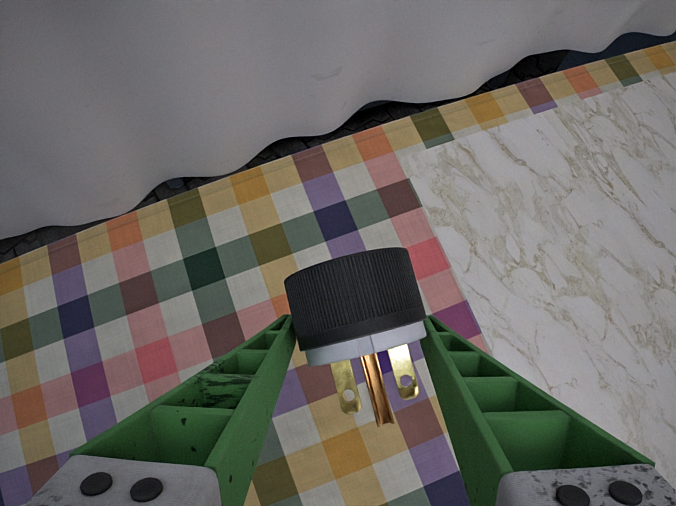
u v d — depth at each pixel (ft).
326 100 1.222
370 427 1.132
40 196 1.086
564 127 1.409
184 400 0.271
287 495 1.080
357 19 0.996
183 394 0.270
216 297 1.230
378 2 1.002
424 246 1.281
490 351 1.193
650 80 1.483
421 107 4.887
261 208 1.311
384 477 1.095
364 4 0.969
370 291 0.348
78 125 0.925
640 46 2.854
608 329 1.210
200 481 0.179
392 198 1.325
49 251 1.265
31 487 1.064
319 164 1.357
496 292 1.240
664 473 1.089
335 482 1.091
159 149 1.173
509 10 1.095
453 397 0.284
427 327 0.400
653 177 1.361
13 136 0.839
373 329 0.340
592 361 1.183
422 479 1.094
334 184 1.337
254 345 0.364
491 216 1.309
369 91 1.364
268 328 0.396
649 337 1.204
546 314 1.223
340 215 1.307
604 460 0.205
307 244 1.279
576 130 1.407
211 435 0.241
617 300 1.236
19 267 1.249
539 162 1.367
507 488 0.177
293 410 1.143
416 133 1.394
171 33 0.786
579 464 0.223
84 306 1.217
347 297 0.345
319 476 1.095
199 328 1.204
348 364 0.407
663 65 1.511
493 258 1.270
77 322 1.203
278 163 1.356
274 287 1.241
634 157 1.381
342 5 0.915
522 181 1.346
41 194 1.079
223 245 1.276
